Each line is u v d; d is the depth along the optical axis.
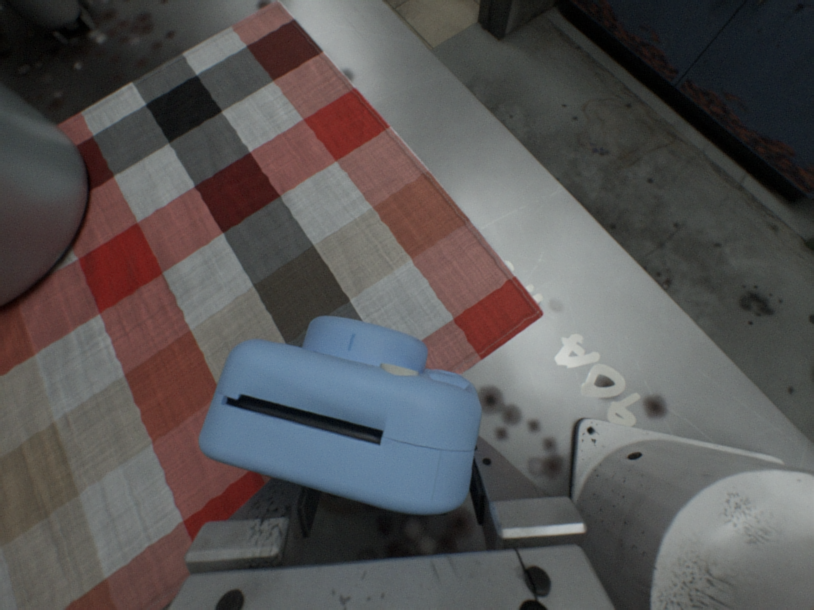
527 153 0.262
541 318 0.228
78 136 0.292
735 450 0.195
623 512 0.154
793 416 0.958
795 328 1.019
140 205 0.270
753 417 0.205
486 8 1.318
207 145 0.281
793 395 0.972
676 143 1.204
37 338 0.246
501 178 0.258
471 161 0.263
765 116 1.008
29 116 0.235
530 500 0.100
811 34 0.841
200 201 0.267
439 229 0.248
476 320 0.228
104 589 0.201
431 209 0.252
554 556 0.082
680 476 0.145
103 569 0.204
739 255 1.087
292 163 0.271
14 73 0.319
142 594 0.199
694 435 0.204
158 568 0.202
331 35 0.306
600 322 0.225
